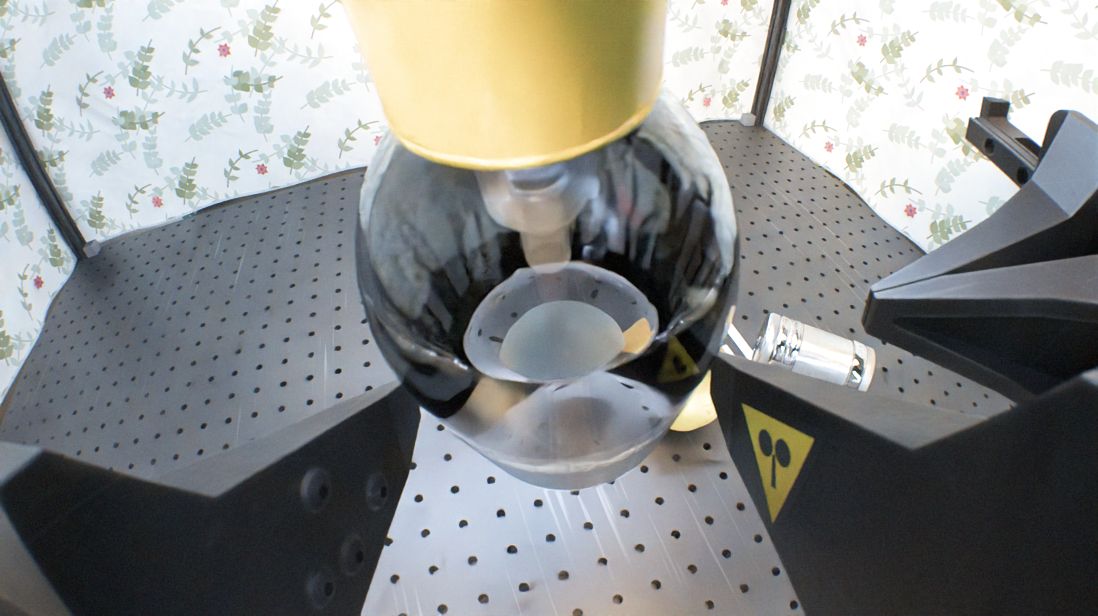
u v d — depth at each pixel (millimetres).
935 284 75
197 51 413
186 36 395
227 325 398
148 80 403
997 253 73
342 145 576
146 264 467
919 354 83
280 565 50
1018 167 103
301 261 464
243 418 328
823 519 56
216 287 435
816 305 431
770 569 262
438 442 326
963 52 365
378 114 559
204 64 427
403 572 260
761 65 668
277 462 53
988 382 79
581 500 299
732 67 675
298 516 55
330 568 60
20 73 302
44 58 313
